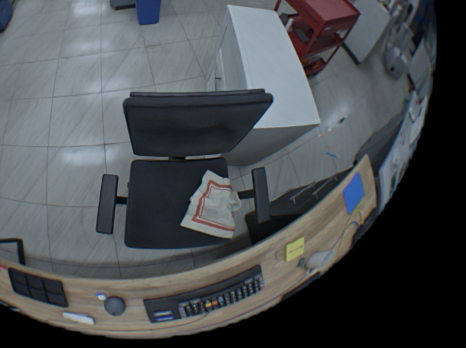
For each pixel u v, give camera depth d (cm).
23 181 100.1
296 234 25.0
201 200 60.5
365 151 60.6
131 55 187.3
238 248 60.9
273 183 89.1
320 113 117.6
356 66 142.5
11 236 65.3
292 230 27.0
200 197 62.3
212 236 48.1
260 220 37.7
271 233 47.1
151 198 64.5
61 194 96.9
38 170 108.2
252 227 64.4
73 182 104.1
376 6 104.1
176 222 55.6
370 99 105.4
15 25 235.7
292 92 64.0
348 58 153.8
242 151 78.2
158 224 55.4
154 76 168.0
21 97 154.5
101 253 67.5
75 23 228.6
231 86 91.5
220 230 49.3
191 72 168.5
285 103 61.1
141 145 61.9
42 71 176.8
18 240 61.7
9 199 87.4
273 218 50.3
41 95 156.7
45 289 17.0
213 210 54.1
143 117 47.7
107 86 162.8
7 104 148.3
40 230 74.7
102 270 57.6
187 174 71.2
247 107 44.3
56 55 191.8
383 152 38.7
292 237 24.8
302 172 87.5
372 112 93.9
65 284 21.1
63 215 85.7
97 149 122.9
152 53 187.6
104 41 203.2
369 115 93.7
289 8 233.0
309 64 137.1
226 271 23.3
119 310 13.5
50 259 58.8
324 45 112.4
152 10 205.1
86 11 245.4
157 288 22.1
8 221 74.0
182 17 225.6
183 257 63.6
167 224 55.1
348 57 154.9
